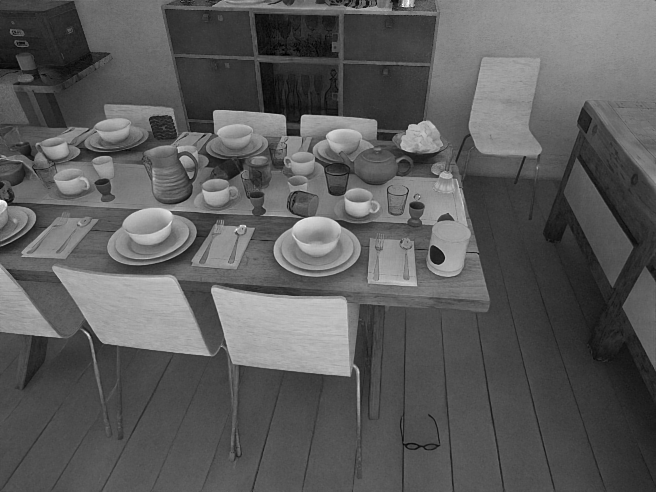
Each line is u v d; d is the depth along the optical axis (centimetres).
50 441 166.7
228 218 146.8
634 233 170.0
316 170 169.8
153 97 323.5
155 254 128.4
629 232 175.6
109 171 165.1
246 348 127.7
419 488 152.5
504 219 279.1
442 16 266.3
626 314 169.2
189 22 251.7
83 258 130.8
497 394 181.0
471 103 294.6
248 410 175.9
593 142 207.2
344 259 125.6
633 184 172.1
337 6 244.0
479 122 282.5
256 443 165.3
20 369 184.8
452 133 308.7
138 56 306.8
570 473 156.4
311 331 116.7
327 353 123.9
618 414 174.1
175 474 156.7
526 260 247.5
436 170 167.5
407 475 155.9
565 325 210.0
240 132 187.0
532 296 225.3
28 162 167.0
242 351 129.3
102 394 162.5
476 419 172.4
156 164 146.1
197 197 153.3
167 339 134.0
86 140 188.7
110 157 166.3
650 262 159.6
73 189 154.0
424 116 265.3
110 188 153.7
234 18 247.1
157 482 154.6
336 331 116.1
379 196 157.0
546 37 265.6
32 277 128.5
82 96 331.0
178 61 266.1
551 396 180.3
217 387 184.2
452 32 270.7
